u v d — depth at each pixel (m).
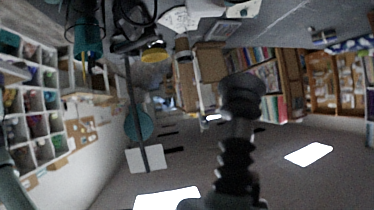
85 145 2.488
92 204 2.128
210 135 5.929
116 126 4.463
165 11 0.330
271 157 2.923
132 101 0.616
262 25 0.466
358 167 1.377
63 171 1.697
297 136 3.604
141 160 0.656
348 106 2.394
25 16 0.769
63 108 2.016
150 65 4.012
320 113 3.196
